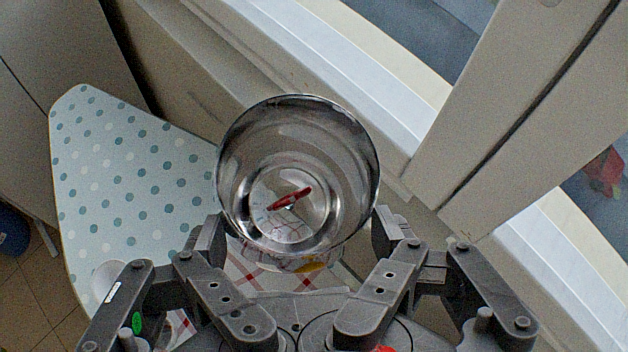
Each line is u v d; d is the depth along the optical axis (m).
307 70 0.424
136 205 0.577
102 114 0.640
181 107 1.120
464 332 0.110
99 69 1.020
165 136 0.629
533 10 0.180
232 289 0.117
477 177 0.320
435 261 0.145
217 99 0.770
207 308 0.110
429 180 0.383
